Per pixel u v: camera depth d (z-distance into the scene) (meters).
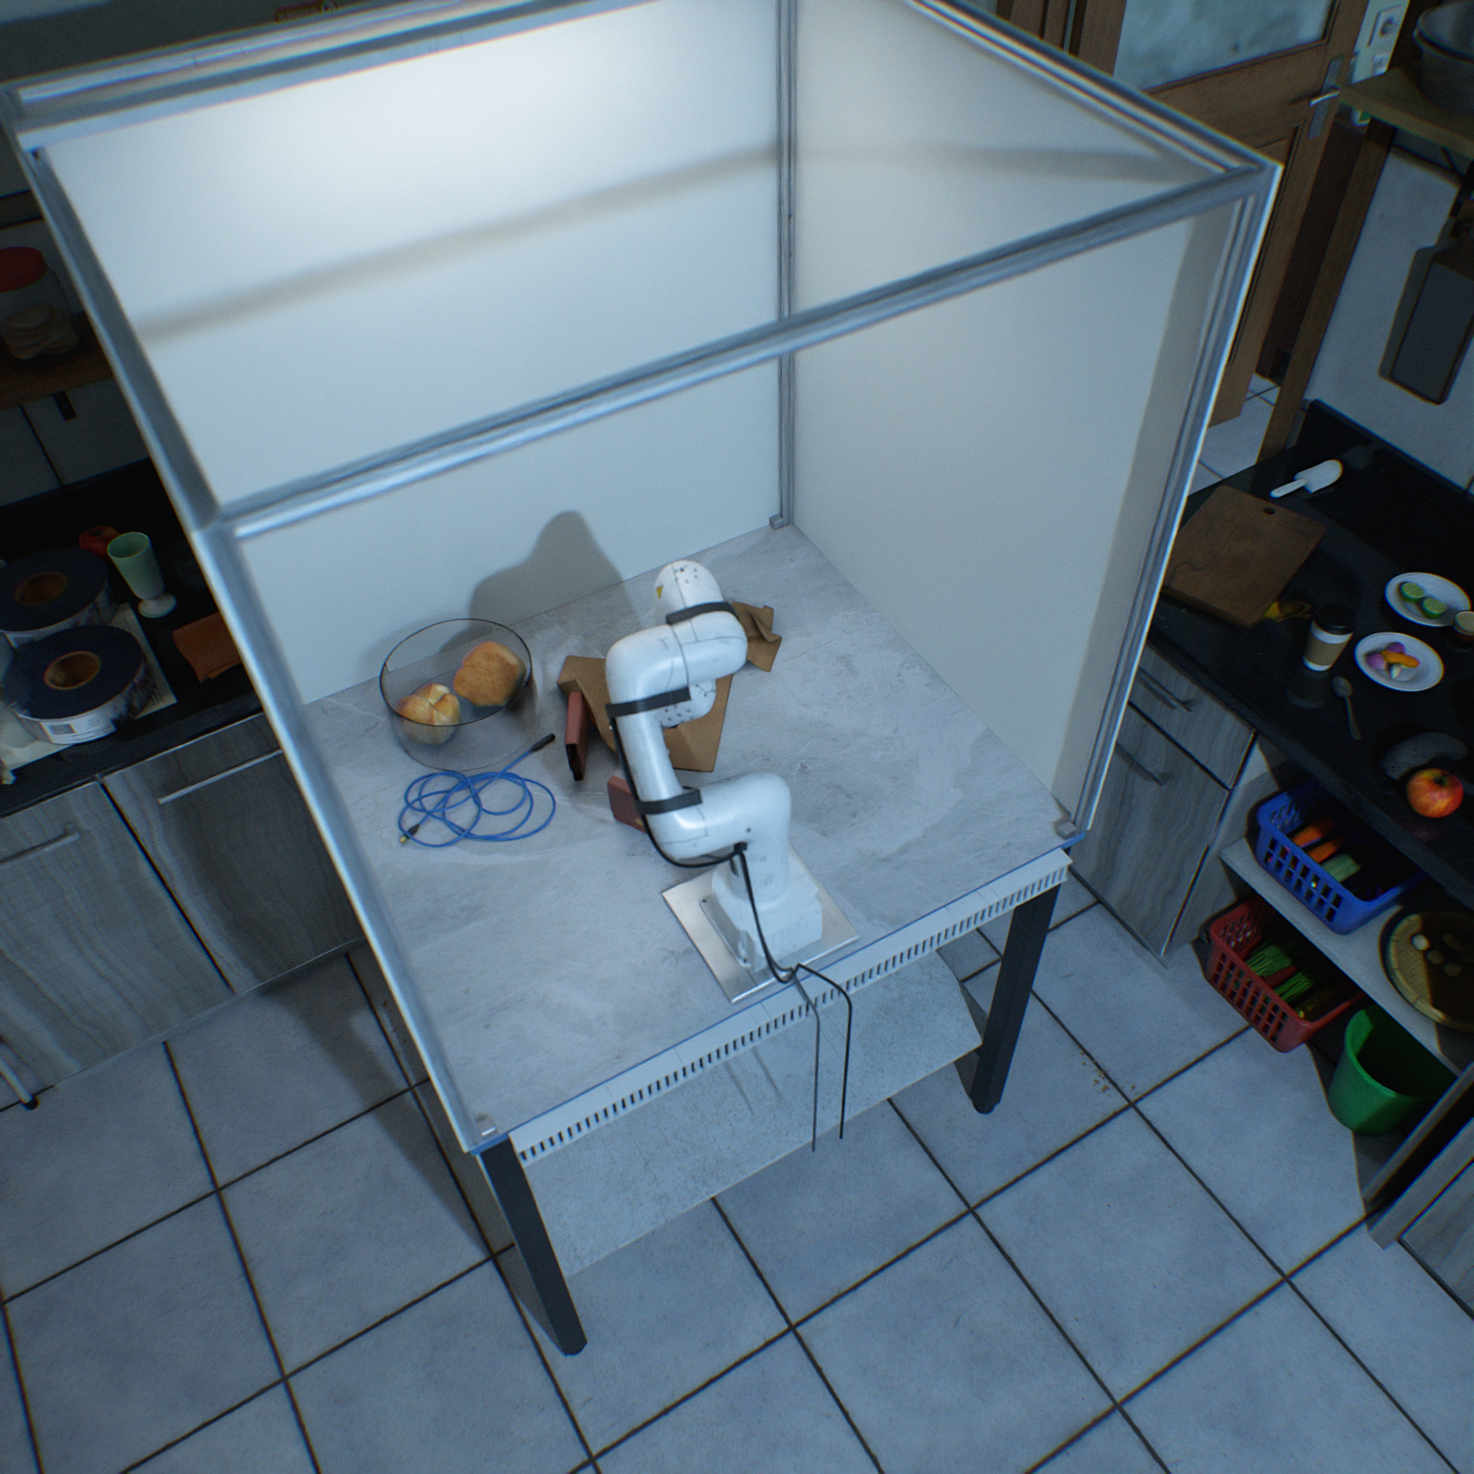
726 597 2.215
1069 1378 2.225
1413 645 2.137
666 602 1.577
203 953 2.534
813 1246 2.384
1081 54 2.820
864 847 1.861
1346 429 2.402
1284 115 3.242
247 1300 2.348
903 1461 2.148
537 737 2.016
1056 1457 2.146
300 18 1.433
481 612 2.134
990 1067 2.396
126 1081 2.639
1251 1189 2.432
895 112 1.596
